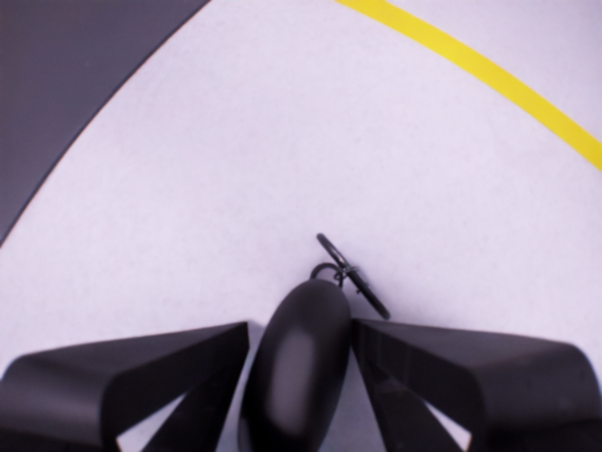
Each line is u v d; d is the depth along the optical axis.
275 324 0.098
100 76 0.153
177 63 0.159
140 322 0.128
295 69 0.160
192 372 0.070
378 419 0.085
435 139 0.153
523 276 0.139
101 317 0.128
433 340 0.064
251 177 0.145
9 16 0.165
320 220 0.141
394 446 0.072
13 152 0.141
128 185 0.142
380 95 0.158
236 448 0.118
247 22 0.168
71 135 0.144
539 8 0.187
